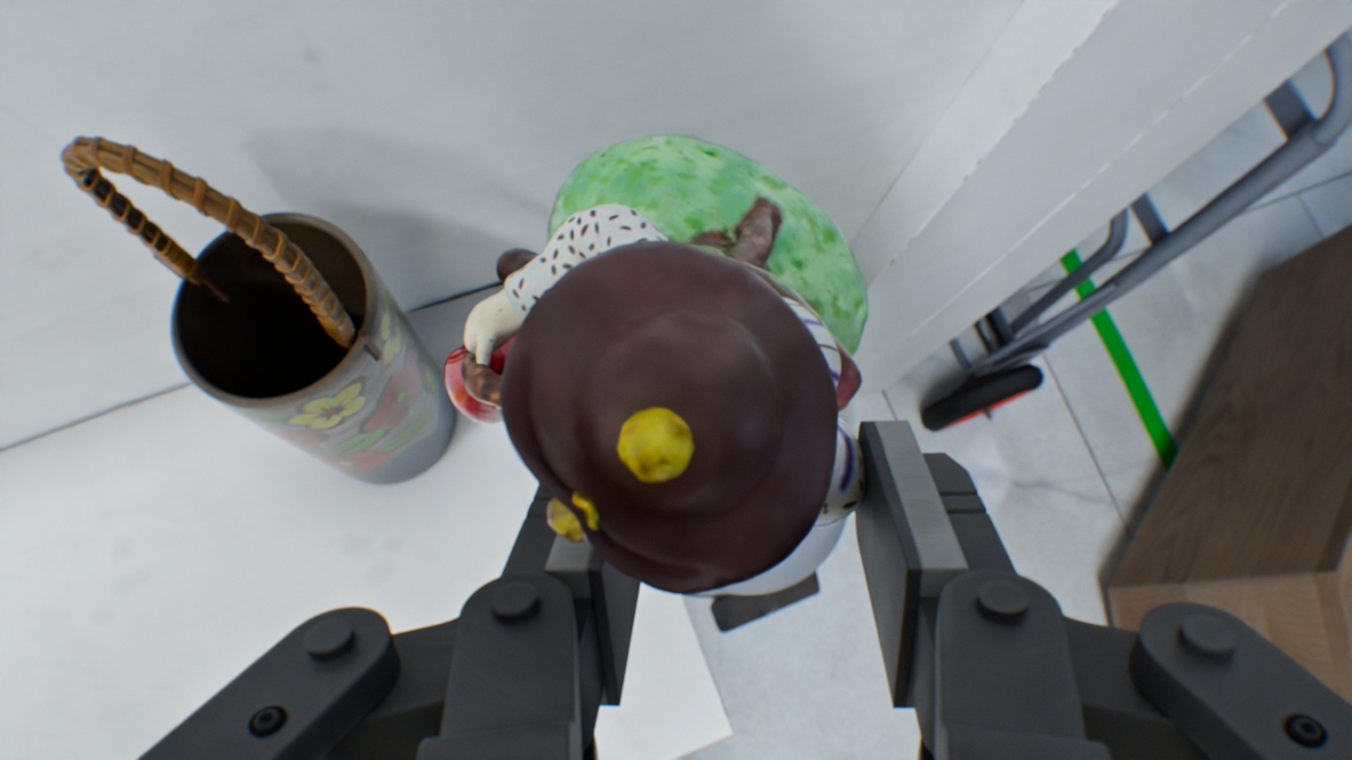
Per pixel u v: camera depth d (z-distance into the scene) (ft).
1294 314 3.813
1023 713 0.209
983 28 1.250
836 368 0.517
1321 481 2.841
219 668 1.244
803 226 0.736
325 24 0.759
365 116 0.914
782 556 0.270
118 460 1.318
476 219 1.239
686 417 0.233
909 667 0.294
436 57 0.868
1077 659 0.244
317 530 1.323
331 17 0.754
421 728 0.251
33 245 0.869
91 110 0.728
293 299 1.076
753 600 3.790
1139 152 1.793
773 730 3.766
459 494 1.364
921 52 1.257
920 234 1.769
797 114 1.306
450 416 1.329
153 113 0.769
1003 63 1.309
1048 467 4.288
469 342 0.446
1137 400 4.460
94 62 0.677
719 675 3.814
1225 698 0.204
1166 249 2.585
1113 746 0.230
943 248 1.959
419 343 1.108
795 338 0.281
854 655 3.904
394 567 1.320
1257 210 4.964
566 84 1.005
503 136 1.060
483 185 1.155
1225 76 1.496
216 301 0.931
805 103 1.281
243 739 0.217
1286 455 3.159
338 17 0.758
